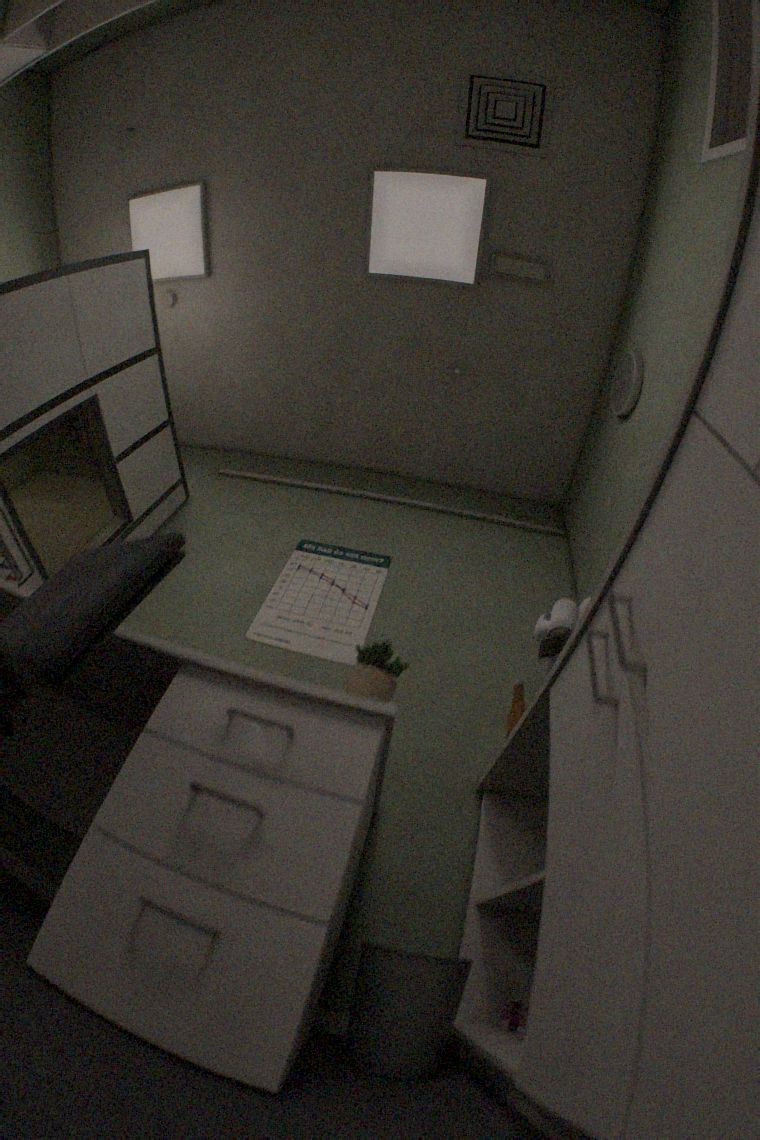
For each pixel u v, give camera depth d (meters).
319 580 2.057
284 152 1.623
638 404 1.592
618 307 1.825
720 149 0.711
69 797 1.134
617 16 0.743
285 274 2.107
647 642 0.501
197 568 2.068
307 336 2.341
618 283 1.743
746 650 0.301
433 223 1.755
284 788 0.696
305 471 2.817
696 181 0.931
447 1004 0.610
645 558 0.553
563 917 0.469
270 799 0.678
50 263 2.084
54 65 1.035
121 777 0.665
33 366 1.191
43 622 0.661
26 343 1.123
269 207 1.850
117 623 0.703
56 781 1.164
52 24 0.562
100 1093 0.166
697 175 0.913
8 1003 0.235
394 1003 0.602
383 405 2.541
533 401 2.301
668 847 0.322
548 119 1.274
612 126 1.207
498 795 1.297
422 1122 0.297
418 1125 0.287
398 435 2.652
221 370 2.592
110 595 0.694
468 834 1.229
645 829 0.376
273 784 0.699
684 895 0.266
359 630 1.846
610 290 1.781
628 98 1.072
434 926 1.006
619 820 0.437
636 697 0.494
